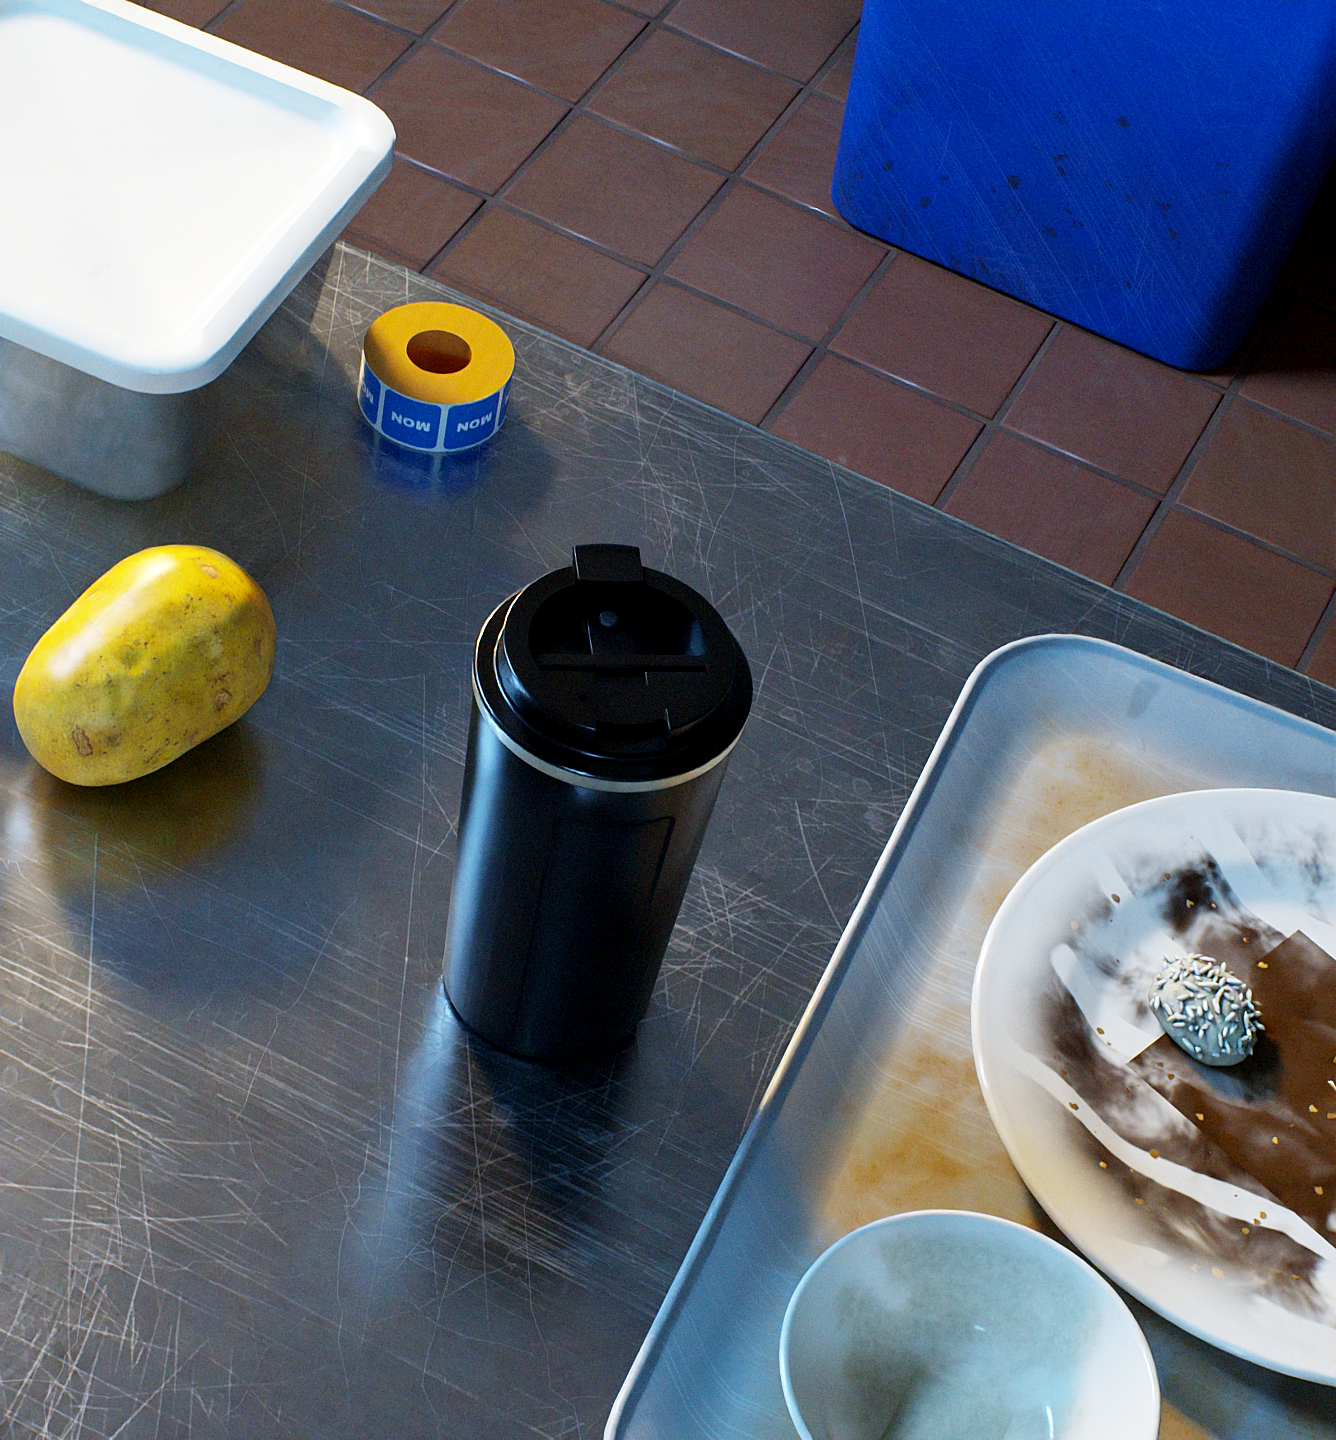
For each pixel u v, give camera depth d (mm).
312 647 1230
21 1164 1060
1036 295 2825
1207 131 2625
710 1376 1041
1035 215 2765
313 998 1122
